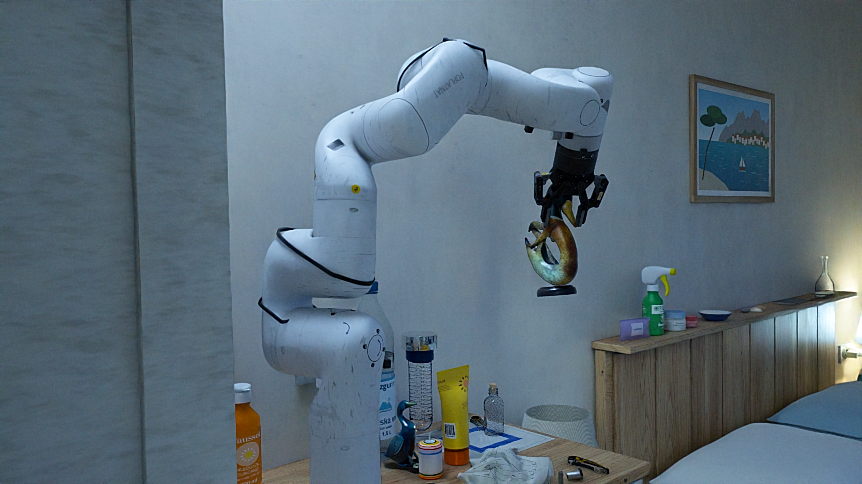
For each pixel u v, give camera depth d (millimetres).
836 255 3048
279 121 1238
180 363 516
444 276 1507
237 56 1184
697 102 2199
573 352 1812
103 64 485
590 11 1841
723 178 2323
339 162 910
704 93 2228
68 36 470
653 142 2054
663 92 2087
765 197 2527
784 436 2009
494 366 1615
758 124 2491
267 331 939
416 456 1222
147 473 501
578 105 1079
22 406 455
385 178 1397
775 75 2608
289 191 1253
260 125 1214
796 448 1909
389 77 1400
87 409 481
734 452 1870
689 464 1857
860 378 2943
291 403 1262
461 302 1542
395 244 1416
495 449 1147
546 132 1728
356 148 953
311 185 1283
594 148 1221
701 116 2218
